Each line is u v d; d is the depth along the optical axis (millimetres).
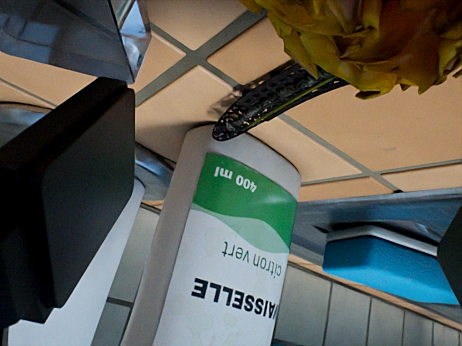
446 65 62
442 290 274
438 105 130
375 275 273
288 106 147
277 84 136
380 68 72
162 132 213
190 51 140
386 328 619
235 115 157
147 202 394
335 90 137
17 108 221
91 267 234
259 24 116
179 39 133
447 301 298
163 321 150
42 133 57
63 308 219
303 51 77
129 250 389
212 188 168
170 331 148
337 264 297
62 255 62
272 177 190
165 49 140
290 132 175
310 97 139
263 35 120
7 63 183
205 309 154
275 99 142
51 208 55
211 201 166
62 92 197
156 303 155
